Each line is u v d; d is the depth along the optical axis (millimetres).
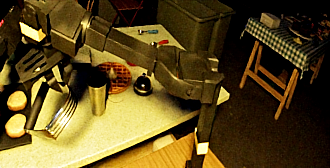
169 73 329
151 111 722
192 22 1394
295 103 2649
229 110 2140
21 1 1435
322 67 4129
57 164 409
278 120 2244
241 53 3427
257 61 2686
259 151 1777
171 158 698
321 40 2582
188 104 829
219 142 1730
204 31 1463
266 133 2008
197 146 436
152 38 1175
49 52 305
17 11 406
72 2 281
